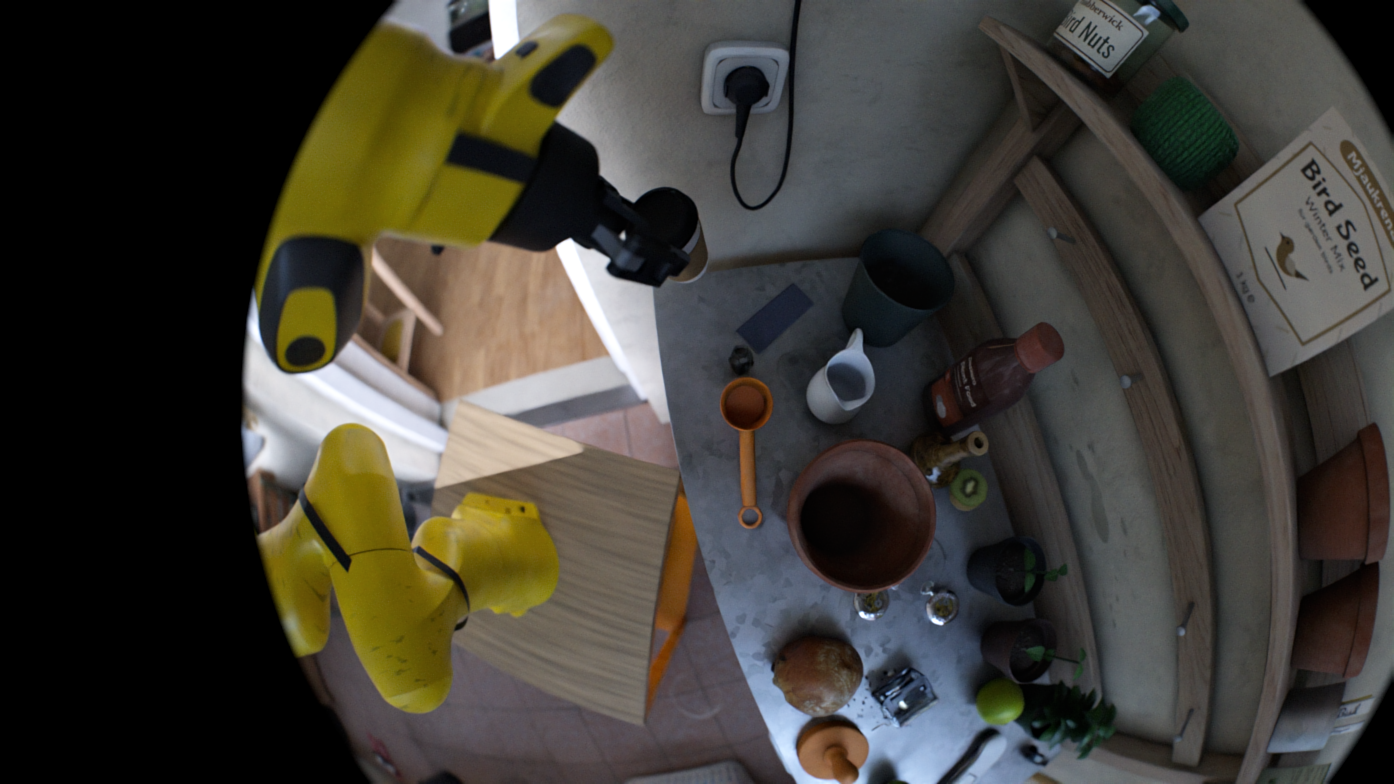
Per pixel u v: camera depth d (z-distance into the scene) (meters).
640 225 0.208
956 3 0.225
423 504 0.746
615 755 0.763
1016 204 0.435
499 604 0.291
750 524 0.410
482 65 0.052
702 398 0.441
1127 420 0.362
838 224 0.570
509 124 0.078
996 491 0.526
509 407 1.028
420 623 0.115
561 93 0.090
